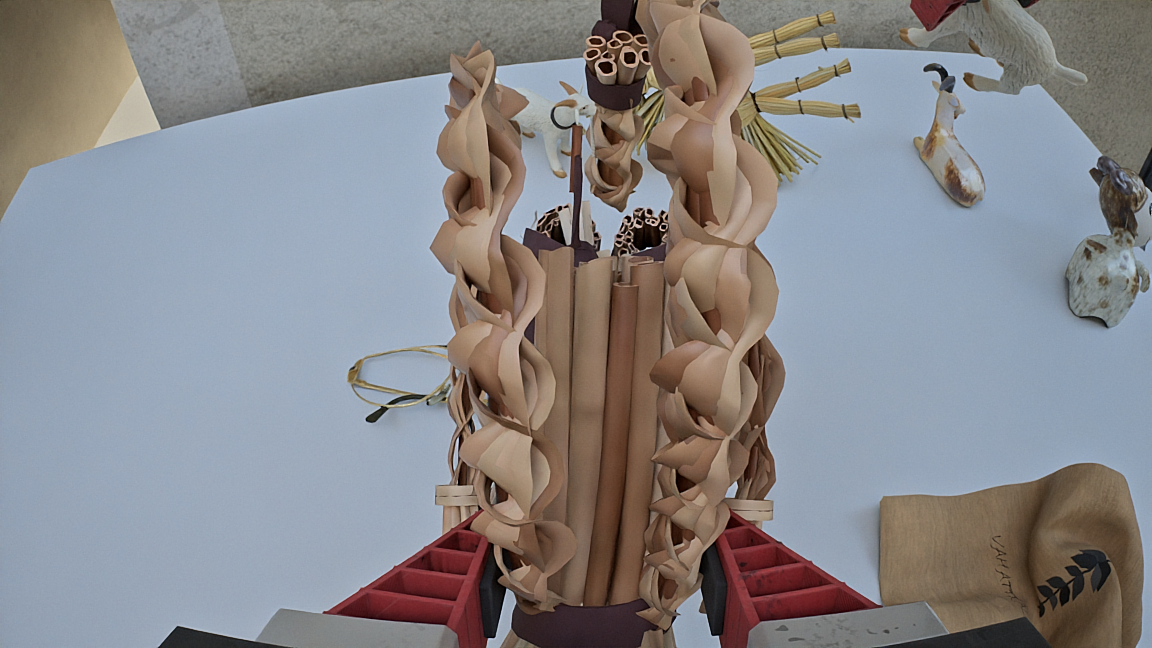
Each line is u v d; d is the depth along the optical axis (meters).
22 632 0.305
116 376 0.435
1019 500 0.340
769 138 0.493
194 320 0.467
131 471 0.386
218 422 0.411
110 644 0.310
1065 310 0.443
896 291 0.461
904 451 0.382
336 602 0.338
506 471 0.101
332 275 0.489
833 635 0.080
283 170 0.572
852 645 0.077
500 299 0.098
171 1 0.569
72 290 0.494
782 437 0.394
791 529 0.357
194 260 0.507
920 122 0.593
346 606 0.096
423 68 0.691
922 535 0.333
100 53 2.008
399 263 0.493
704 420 0.102
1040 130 0.595
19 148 1.552
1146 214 0.385
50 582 0.330
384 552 0.357
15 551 0.341
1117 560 0.284
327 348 0.447
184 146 0.613
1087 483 0.295
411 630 0.086
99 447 0.397
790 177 0.515
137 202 0.562
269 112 0.636
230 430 0.407
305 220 0.528
